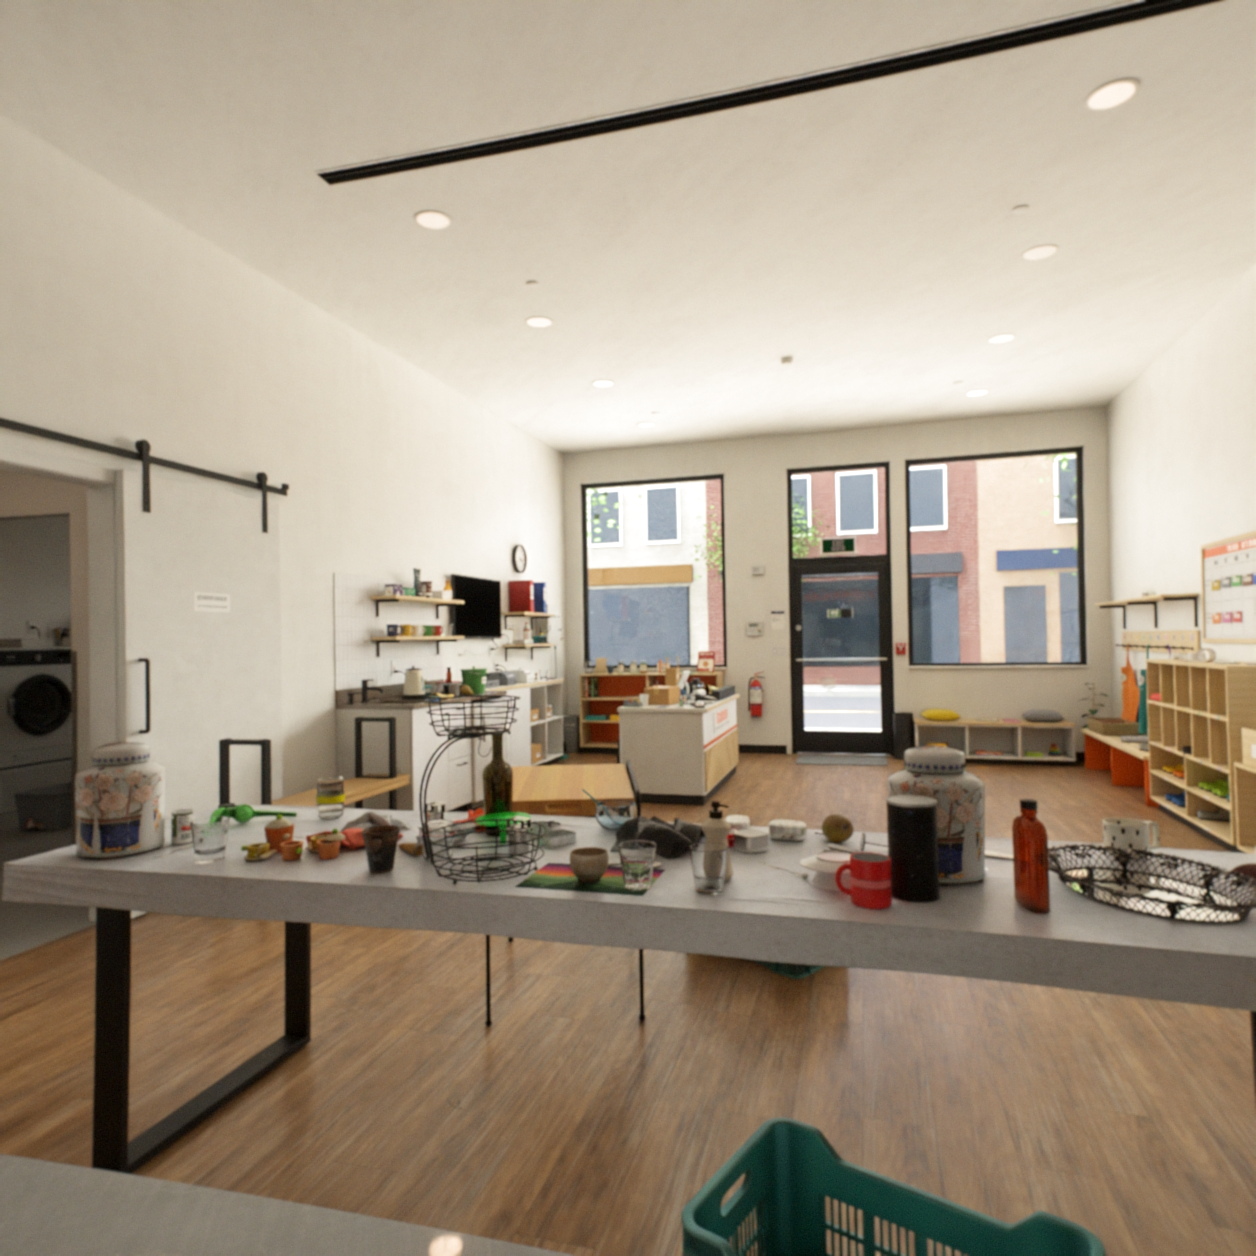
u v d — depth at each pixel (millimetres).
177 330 4538
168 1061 2726
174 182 4193
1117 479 8237
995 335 6470
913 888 1741
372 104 3600
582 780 3297
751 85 3513
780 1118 1762
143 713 4193
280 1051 2697
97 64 3375
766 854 2132
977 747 8871
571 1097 2444
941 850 1848
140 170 4093
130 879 2108
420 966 3440
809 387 7681
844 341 6513
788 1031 2824
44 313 3828
